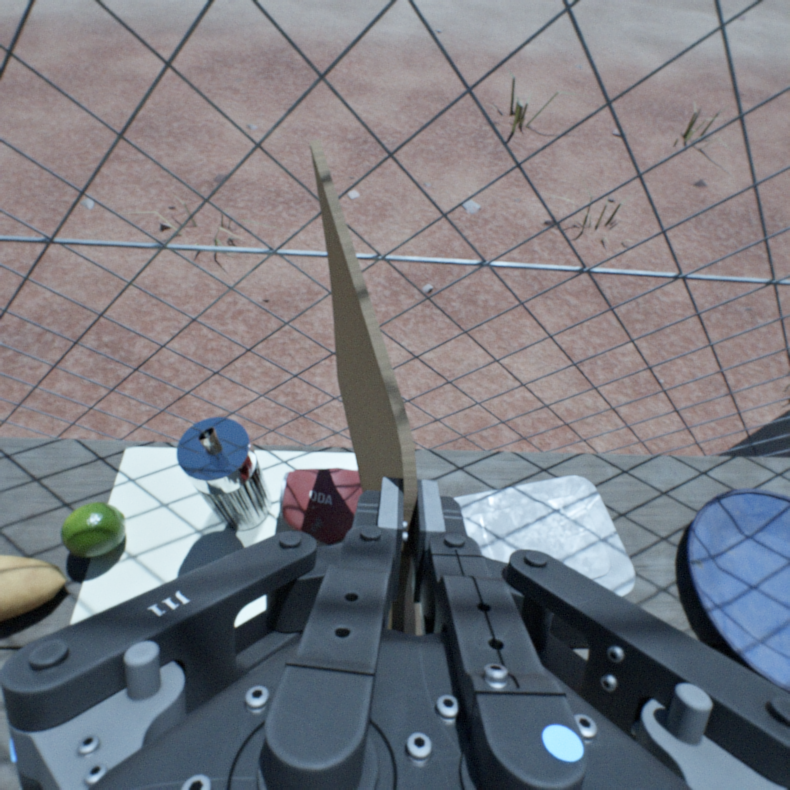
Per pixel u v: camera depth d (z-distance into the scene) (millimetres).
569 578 102
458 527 131
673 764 70
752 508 558
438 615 93
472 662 70
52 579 442
